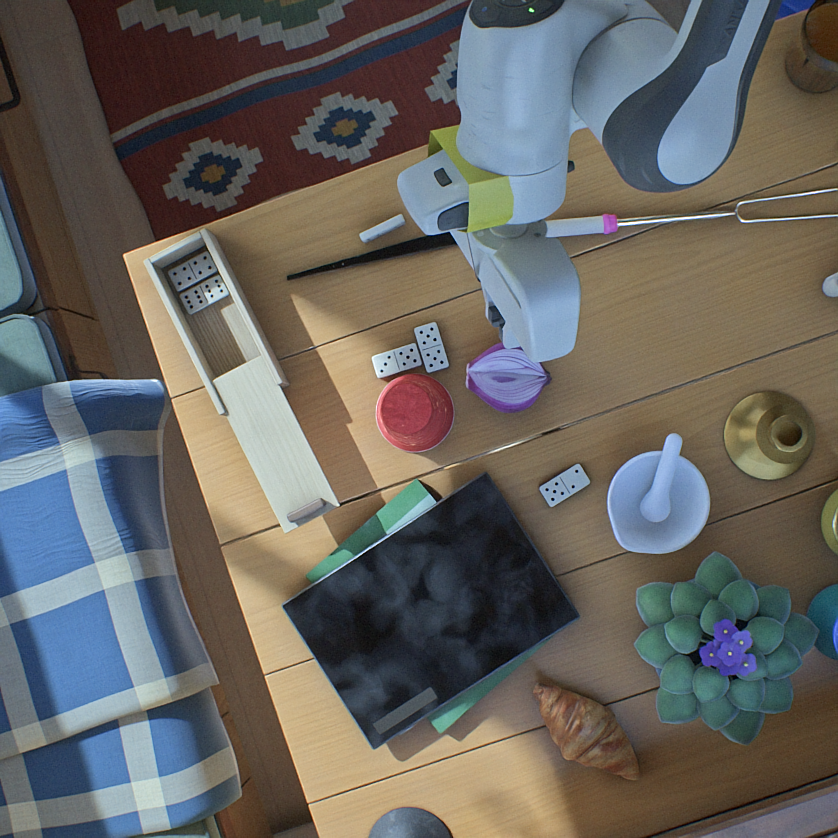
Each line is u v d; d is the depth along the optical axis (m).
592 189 1.644
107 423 1.989
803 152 1.628
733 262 1.632
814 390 1.623
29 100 2.457
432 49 2.408
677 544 1.580
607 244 1.644
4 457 1.958
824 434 1.622
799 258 1.627
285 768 2.411
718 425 1.630
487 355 1.593
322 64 2.420
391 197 1.659
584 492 1.639
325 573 1.643
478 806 1.641
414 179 1.266
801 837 1.421
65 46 2.454
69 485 1.953
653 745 1.629
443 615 1.625
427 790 1.646
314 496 1.613
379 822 1.645
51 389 1.957
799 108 1.630
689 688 1.504
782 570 1.623
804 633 1.513
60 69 2.454
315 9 2.422
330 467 1.658
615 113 1.163
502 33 1.153
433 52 2.408
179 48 2.436
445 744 1.645
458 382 1.650
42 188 2.297
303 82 2.421
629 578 1.634
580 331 1.642
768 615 1.502
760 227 1.630
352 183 1.662
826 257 1.625
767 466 1.618
